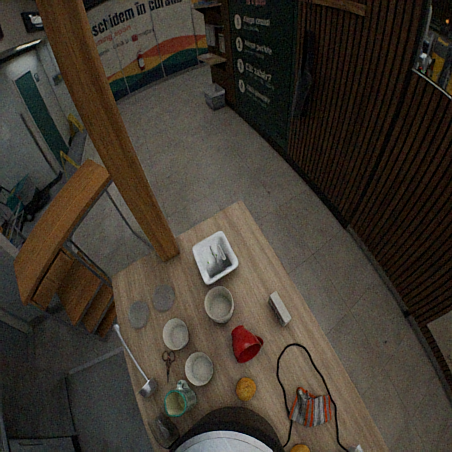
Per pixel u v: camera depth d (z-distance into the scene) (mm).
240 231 946
